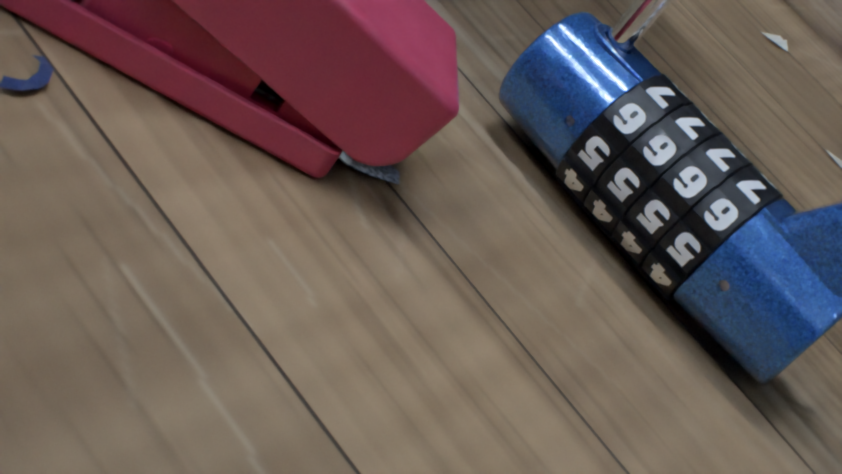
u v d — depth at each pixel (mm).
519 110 219
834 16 455
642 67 216
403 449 152
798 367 233
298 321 157
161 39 169
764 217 204
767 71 355
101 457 124
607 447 178
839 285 200
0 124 149
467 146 216
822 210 201
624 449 180
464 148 215
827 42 421
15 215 140
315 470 141
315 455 142
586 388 185
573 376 185
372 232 180
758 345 203
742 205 204
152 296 144
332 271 168
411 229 187
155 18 167
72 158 153
